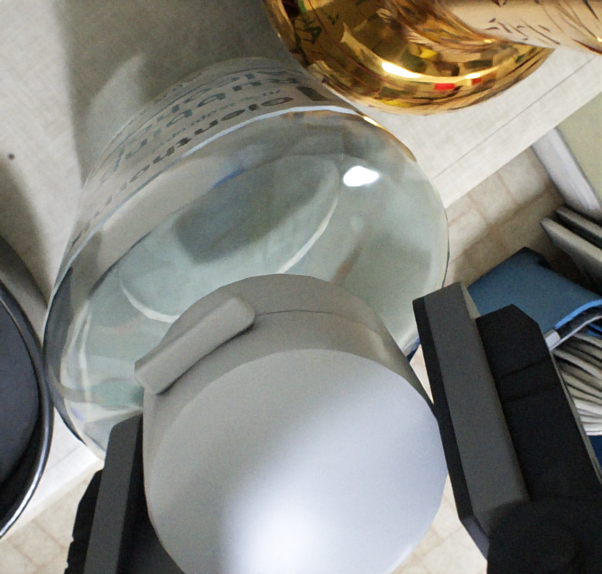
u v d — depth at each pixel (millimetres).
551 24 120
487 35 155
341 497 99
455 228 1277
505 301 1199
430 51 192
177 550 98
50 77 242
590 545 76
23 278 247
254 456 95
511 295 1202
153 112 218
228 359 93
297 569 101
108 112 248
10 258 246
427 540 1461
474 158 271
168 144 167
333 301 107
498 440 90
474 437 91
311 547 101
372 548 102
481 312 1218
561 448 90
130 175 167
